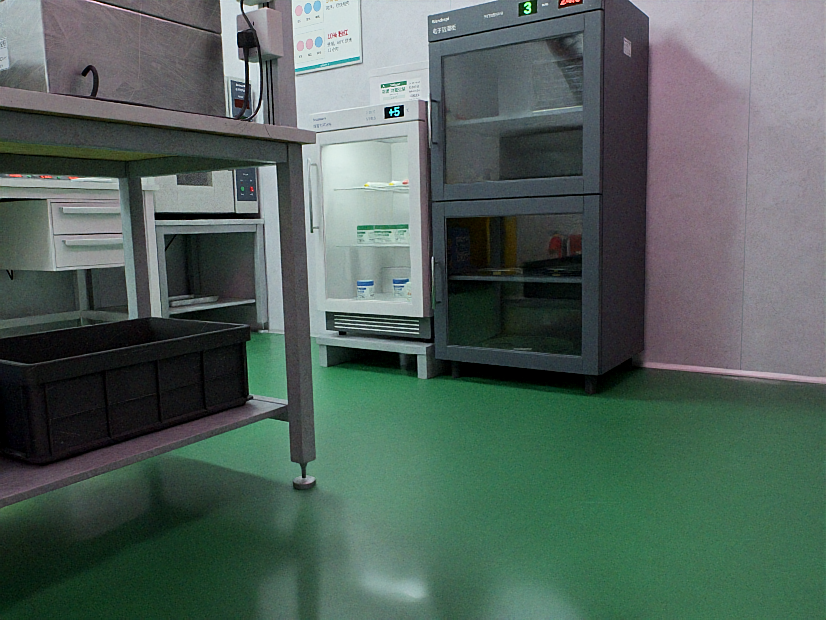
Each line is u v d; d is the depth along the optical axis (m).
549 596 1.034
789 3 2.222
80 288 3.342
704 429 1.824
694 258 2.472
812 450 1.641
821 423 1.850
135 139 1.108
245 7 3.530
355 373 2.619
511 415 2.001
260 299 3.640
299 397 1.454
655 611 0.988
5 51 1.134
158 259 3.106
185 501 1.430
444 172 2.372
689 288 2.494
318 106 3.342
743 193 2.360
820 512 1.301
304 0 3.303
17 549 1.232
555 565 1.127
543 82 2.591
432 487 1.472
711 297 2.456
